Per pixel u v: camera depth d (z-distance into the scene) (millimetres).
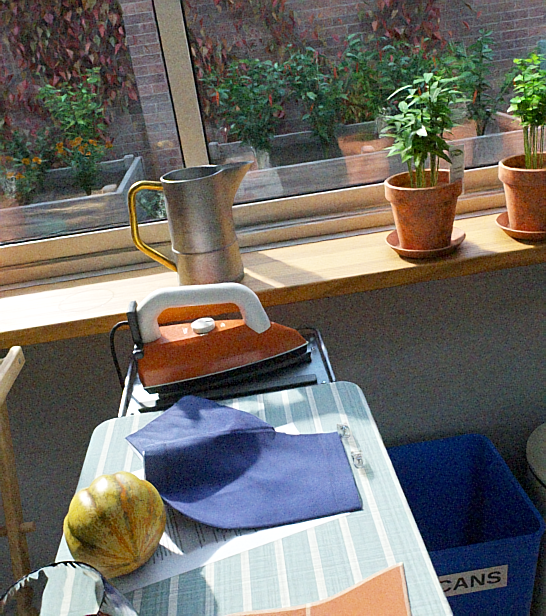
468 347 1350
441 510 1463
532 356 1375
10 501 953
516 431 1455
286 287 1037
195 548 631
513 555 1143
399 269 1043
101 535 569
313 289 1042
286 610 551
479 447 1397
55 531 1448
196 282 1047
